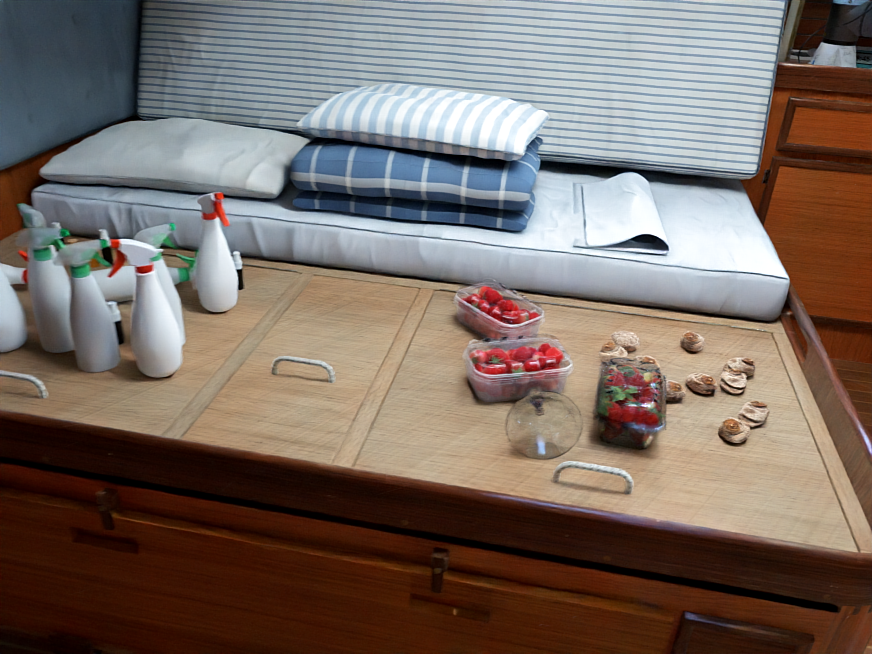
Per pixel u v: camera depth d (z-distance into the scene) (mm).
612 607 1036
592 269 1651
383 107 1698
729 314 1643
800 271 2304
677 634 1048
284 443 1203
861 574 947
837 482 1174
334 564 1100
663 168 2028
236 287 1568
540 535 1021
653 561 1003
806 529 1079
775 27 1923
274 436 1218
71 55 1956
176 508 1142
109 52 2116
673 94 1981
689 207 1914
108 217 1838
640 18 1968
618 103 2005
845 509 1120
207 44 2187
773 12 1918
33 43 1820
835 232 2227
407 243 1713
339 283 1724
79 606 1278
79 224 1866
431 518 1046
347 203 1754
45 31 1855
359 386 1356
